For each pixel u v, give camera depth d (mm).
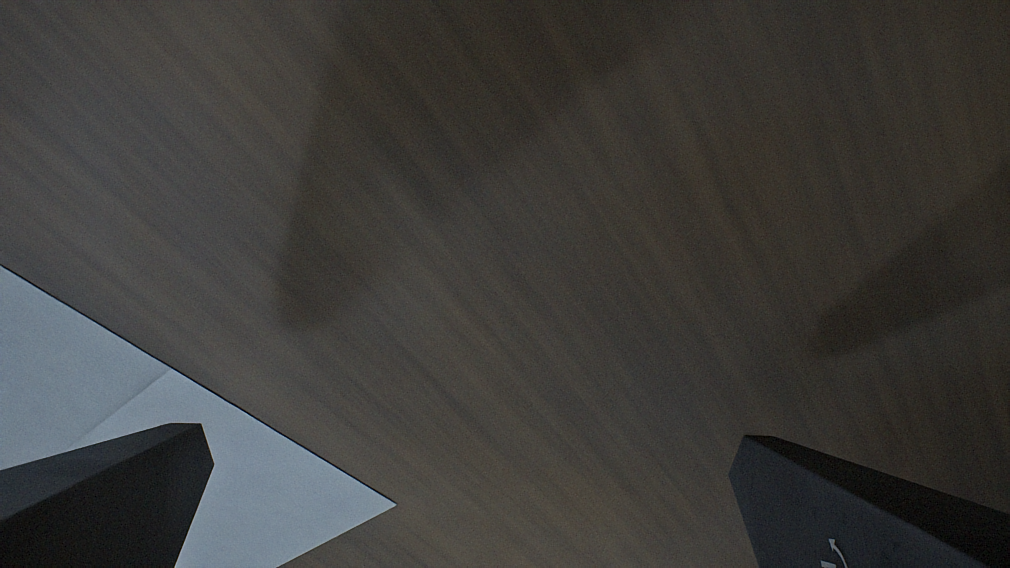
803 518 99
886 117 100
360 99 99
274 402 140
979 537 72
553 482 157
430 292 121
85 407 142
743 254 115
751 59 94
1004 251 114
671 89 97
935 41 93
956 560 68
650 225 112
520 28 92
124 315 126
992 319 124
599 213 110
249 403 141
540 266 117
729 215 110
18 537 71
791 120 100
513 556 177
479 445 148
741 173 106
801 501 99
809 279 119
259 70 96
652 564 179
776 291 120
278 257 117
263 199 110
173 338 129
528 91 98
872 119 100
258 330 128
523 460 152
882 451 148
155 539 102
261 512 165
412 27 92
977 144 102
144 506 98
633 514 164
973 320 124
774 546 108
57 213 112
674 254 115
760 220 111
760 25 91
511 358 132
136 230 114
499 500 161
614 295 121
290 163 105
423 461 152
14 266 119
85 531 83
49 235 115
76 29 93
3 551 69
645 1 90
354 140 103
